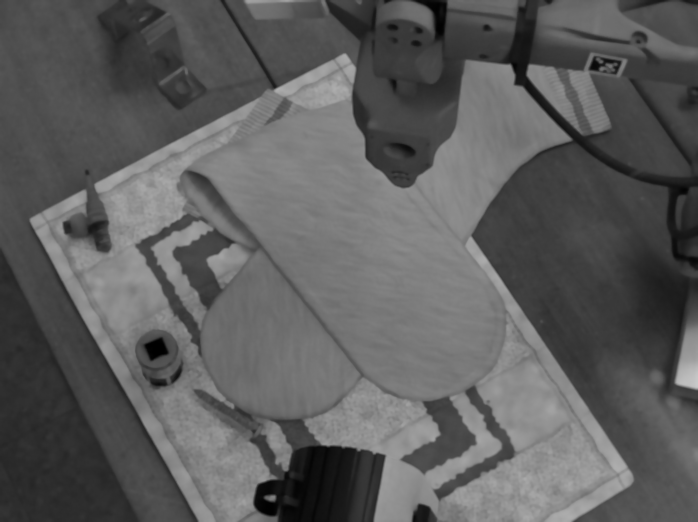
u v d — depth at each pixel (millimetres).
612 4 665
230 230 903
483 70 943
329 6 726
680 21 963
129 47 961
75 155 932
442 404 865
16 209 919
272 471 852
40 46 962
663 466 854
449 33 663
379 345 875
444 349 875
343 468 775
